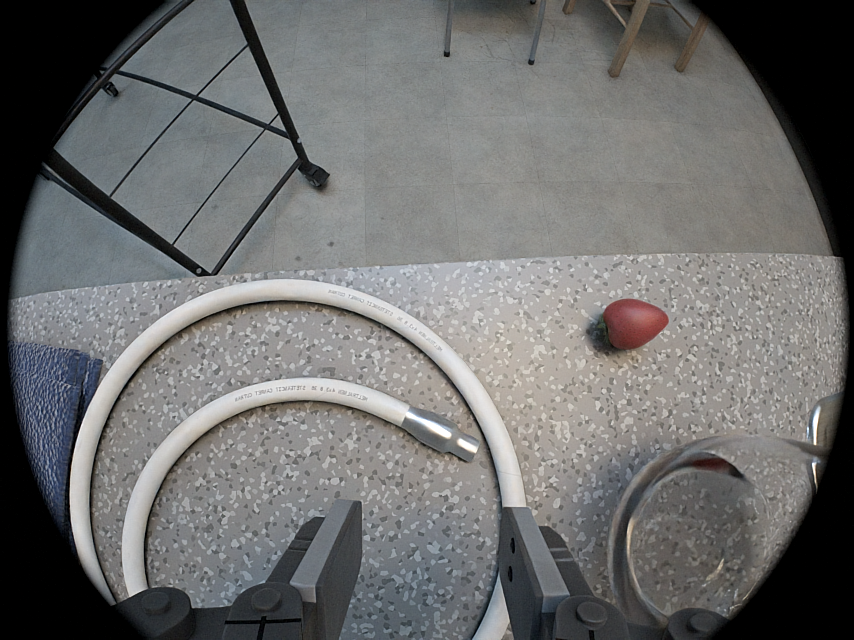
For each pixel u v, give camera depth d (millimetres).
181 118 1321
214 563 150
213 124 1310
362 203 1224
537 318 181
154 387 169
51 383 155
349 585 85
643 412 170
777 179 1300
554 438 166
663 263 189
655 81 1405
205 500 157
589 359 176
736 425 168
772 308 184
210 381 171
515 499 150
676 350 178
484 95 1352
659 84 1401
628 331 158
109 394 160
